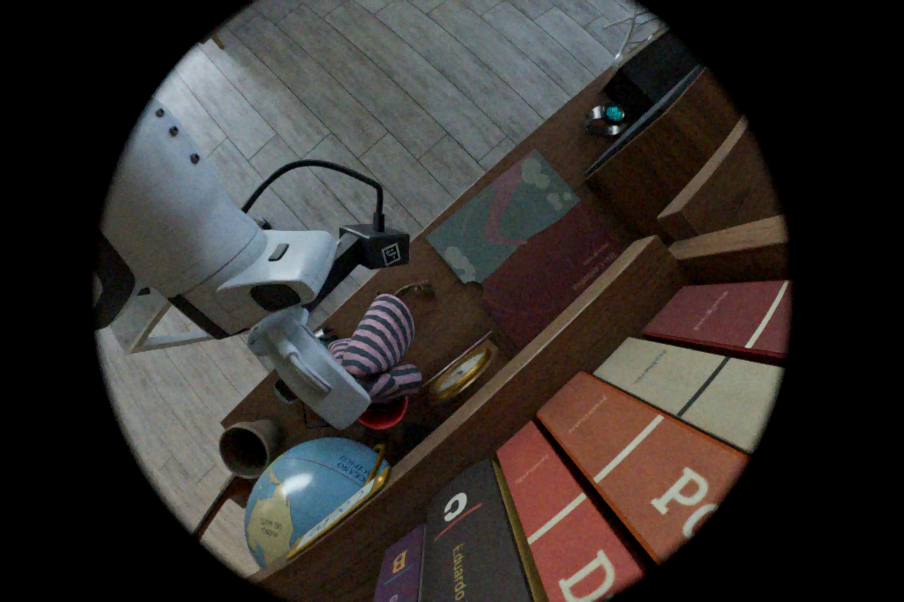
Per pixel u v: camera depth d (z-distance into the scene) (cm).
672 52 56.4
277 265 20.4
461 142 144.6
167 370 142.1
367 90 145.2
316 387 20.2
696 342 9.8
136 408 141.6
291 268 20.2
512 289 64.5
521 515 8.7
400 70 145.4
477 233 64.8
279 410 64.4
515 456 11.6
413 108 145.0
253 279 19.5
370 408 57.2
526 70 145.5
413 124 144.8
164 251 16.9
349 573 12.9
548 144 65.7
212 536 140.0
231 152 144.6
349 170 28.2
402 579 10.3
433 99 145.1
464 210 64.9
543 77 145.4
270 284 19.5
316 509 34.8
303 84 145.3
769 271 9.1
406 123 144.8
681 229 14.0
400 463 14.4
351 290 143.1
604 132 65.5
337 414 22.6
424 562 9.7
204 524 60.5
